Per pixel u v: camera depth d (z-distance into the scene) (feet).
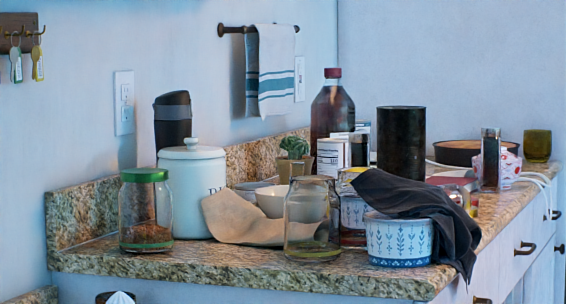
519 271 8.214
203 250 6.146
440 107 10.487
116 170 6.831
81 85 6.408
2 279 5.723
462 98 10.406
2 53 5.569
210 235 6.472
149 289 5.955
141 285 5.969
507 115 10.280
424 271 5.571
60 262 6.081
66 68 6.247
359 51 10.692
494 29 10.230
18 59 5.603
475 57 10.321
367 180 6.037
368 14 10.621
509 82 10.239
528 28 10.122
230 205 6.516
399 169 7.435
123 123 6.862
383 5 10.562
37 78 5.775
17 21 5.678
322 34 10.343
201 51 7.912
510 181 8.311
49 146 6.113
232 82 8.444
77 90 6.368
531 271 8.851
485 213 7.276
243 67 8.631
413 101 10.569
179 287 5.892
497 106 10.302
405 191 5.967
